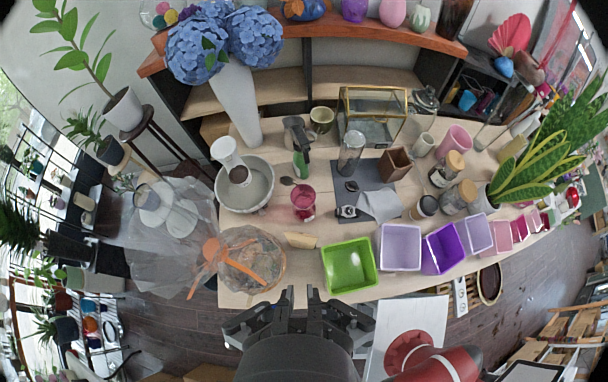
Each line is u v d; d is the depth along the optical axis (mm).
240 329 142
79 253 643
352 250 557
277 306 173
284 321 140
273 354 81
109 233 1432
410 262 487
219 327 1134
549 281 844
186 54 271
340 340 118
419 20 388
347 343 114
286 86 778
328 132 731
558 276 806
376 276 432
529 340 595
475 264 505
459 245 445
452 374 194
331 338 121
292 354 80
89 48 412
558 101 169
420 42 452
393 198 609
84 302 811
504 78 473
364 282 510
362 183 643
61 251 510
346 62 817
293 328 138
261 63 374
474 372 176
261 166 633
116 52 525
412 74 801
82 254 666
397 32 437
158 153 1377
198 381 747
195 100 800
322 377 65
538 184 252
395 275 531
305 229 603
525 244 486
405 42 466
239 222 623
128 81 713
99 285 944
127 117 646
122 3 318
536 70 313
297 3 348
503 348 768
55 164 892
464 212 579
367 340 128
